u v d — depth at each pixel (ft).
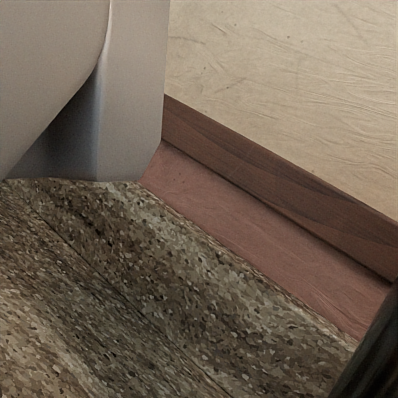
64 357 0.887
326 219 0.990
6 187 1.521
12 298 0.982
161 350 1.067
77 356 0.908
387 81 0.958
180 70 1.272
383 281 0.928
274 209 1.063
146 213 1.186
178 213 1.184
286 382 0.942
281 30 1.107
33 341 0.886
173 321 1.114
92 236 1.290
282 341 0.955
